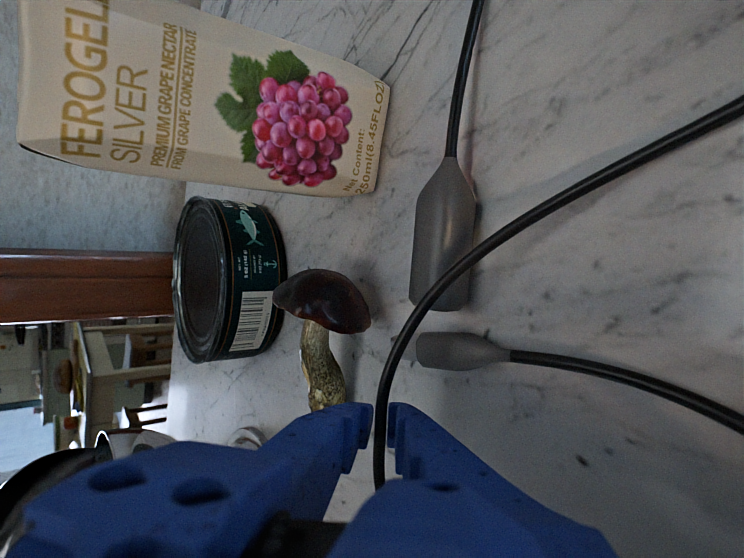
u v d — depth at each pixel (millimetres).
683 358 87
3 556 212
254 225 217
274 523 52
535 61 113
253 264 207
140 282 460
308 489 80
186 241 252
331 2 189
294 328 213
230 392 279
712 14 84
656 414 91
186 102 116
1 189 391
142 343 3035
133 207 454
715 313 83
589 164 102
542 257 111
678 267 88
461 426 132
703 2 85
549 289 110
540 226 112
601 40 100
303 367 164
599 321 100
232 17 280
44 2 97
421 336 132
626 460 95
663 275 90
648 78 92
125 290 458
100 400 2345
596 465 100
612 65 98
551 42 110
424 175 144
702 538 85
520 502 72
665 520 90
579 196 97
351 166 150
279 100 130
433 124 141
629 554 95
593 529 58
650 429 92
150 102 111
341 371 171
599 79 100
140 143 112
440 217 119
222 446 65
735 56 81
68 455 227
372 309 166
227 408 283
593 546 55
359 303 152
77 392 2386
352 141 148
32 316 420
